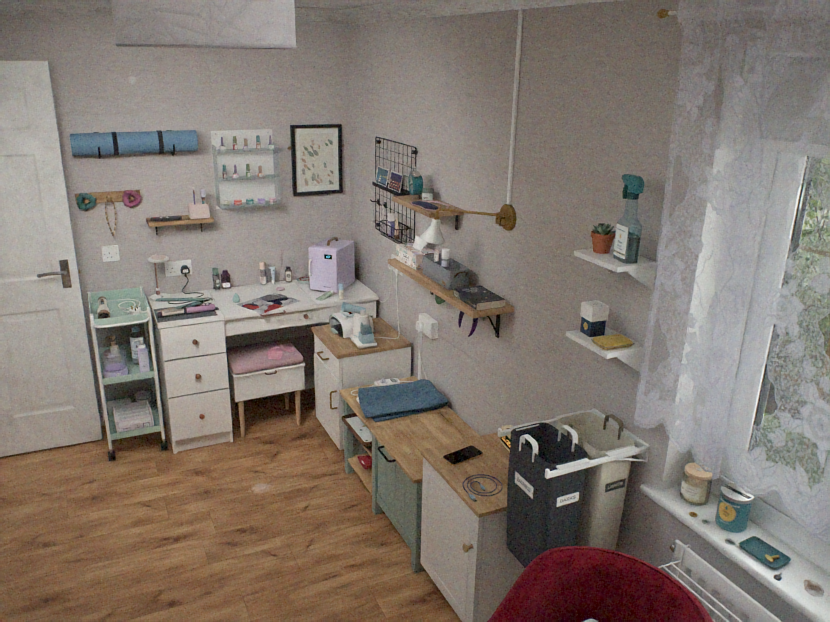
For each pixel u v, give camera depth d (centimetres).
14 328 357.2
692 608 171.2
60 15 337.4
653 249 205.5
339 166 417.8
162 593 283.2
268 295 399.9
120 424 373.1
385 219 384.8
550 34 235.6
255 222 409.9
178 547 310.0
